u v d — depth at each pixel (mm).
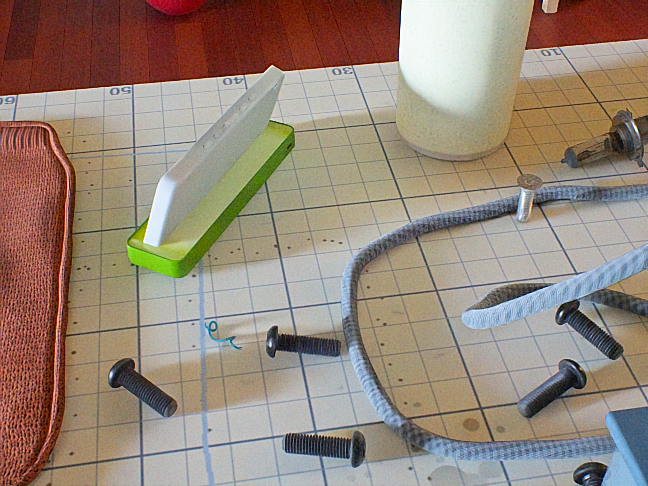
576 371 527
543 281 609
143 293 600
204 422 522
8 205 663
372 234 645
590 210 665
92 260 625
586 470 476
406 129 715
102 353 561
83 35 2467
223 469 498
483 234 645
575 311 567
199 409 529
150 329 576
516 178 694
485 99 670
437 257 627
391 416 512
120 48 2415
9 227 643
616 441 317
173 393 537
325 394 537
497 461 502
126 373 529
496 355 560
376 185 688
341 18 2541
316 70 813
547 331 575
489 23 625
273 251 632
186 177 575
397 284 607
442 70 655
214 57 2380
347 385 542
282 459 503
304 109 766
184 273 606
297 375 548
